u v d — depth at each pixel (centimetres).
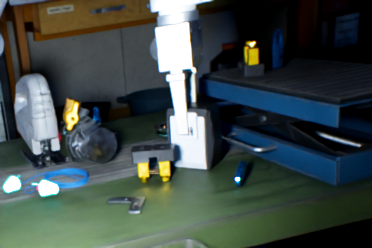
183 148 99.4
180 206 83.9
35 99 108.5
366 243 170.9
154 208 84.5
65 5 236.2
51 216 86.7
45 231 81.4
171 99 273.5
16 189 99.2
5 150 129.5
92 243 75.5
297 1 299.9
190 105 97.9
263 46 332.6
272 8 327.4
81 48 303.3
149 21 249.7
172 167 101.9
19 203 94.2
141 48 312.6
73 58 303.6
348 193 82.1
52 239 78.4
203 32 320.0
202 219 78.5
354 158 83.2
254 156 101.9
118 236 76.6
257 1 261.1
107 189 95.2
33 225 84.2
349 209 83.0
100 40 304.9
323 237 170.1
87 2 238.4
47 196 95.7
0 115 241.3
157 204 85.8
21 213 89.6
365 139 101.9
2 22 278.5
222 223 77.9
